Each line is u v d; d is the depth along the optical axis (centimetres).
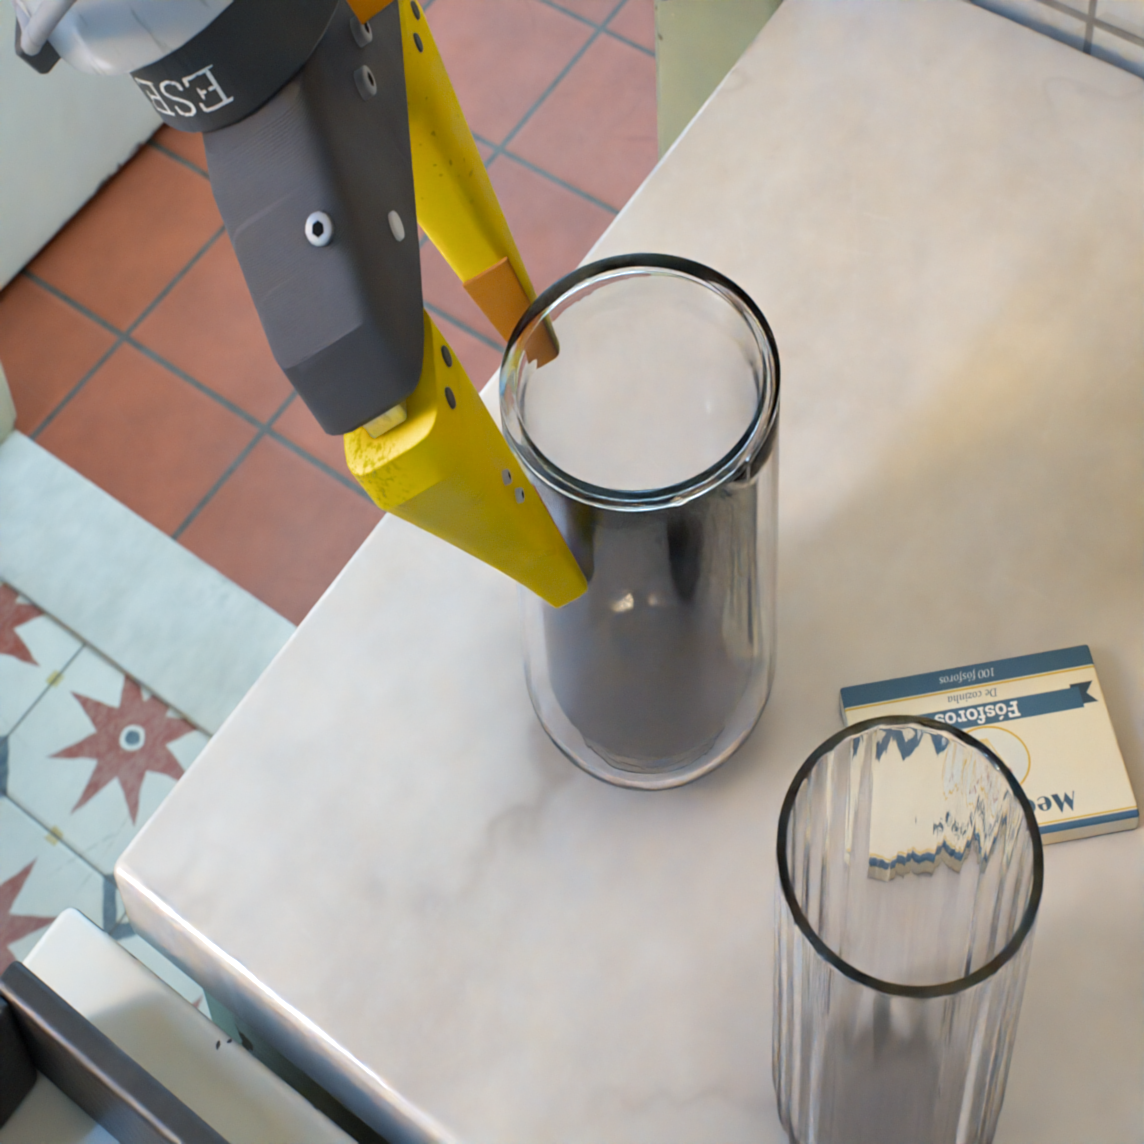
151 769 177.9
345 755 63.7
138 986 61.1
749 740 63.0
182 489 195.7
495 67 227.6
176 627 185.9
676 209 76.5
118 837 174.2
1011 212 75.2
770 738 63.0
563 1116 56.5
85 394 203.6
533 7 233.1
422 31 54.0
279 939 60.2
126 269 213.3
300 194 43.9
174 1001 60.7
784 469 69.0
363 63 47.6
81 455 199.0
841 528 67.4
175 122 45.2
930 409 70.1
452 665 65.4
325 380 44.8
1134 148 76.7
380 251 44.8
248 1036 63.6
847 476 68.7
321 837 62.1
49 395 203.9
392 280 45.0
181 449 198.6
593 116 221.9
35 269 214.2
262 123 44.2
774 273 74.3
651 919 59.8
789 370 71.5
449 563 67.7
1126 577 65.6
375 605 66.9
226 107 44.3
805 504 68.1
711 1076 56.9
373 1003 58.8
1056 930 58.7
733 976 58.6
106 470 197.7
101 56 42.4
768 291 73.8
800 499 68.3
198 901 61.1
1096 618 64.7
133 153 223.5
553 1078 57.2
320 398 45.1
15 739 180.6
